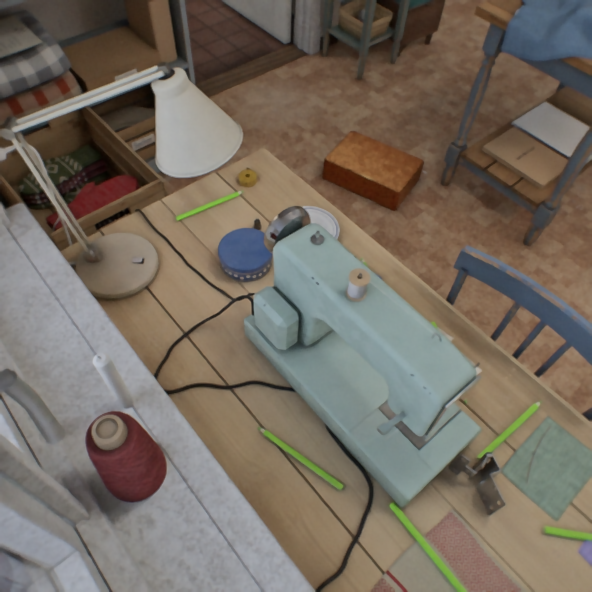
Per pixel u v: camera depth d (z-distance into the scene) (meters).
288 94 2.728
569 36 1.594
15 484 0.510
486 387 0.981
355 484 0.870
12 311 0.851
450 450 0.846
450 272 2.084
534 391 0.980
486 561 0.808
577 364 1.865
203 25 3.089
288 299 0.883
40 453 0.664
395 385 0.742
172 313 1.049
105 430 0.574
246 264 1.068
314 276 0.775
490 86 2.839
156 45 1.946
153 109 2.412
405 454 0.839
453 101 2.747
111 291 1.050
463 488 0.872
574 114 2.342
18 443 0.632
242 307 1.064
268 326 0.891
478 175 2.186
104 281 1.060
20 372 0.782
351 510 0.846
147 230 1.173
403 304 0.750
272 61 2.889
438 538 0.825
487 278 1.036
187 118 0.767
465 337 1.043
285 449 0.891
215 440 0.903
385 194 2.225
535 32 1.654
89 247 1.059
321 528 0.828
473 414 0.949
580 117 2.328
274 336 0.894
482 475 0.882
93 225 1.377
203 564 0.650
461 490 0.870
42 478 0.504
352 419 0.870
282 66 2.874
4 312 0.849
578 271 2.112
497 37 1.795
